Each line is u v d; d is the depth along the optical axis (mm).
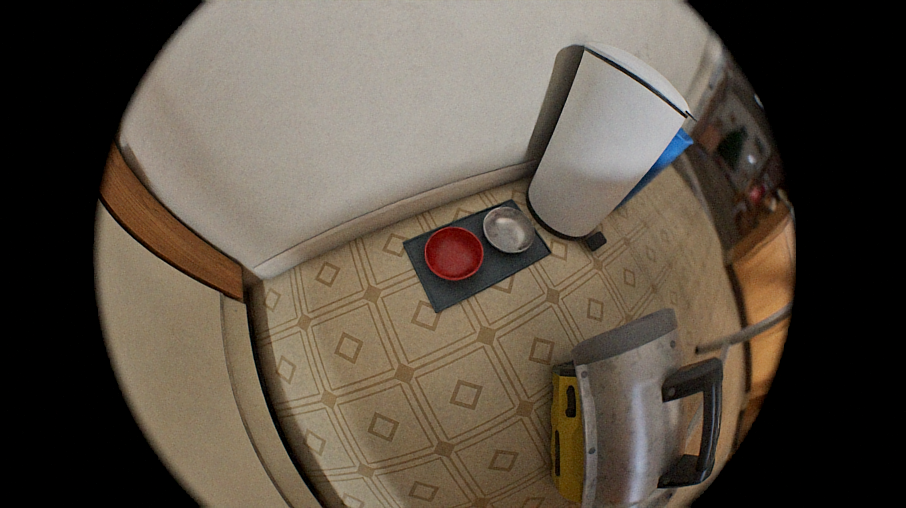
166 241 167
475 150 546
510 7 200
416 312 541
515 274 591
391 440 392
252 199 335
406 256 609
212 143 186
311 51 179
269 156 290
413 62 275
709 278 582
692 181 993
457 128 455
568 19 220
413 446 387
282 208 405
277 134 267
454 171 587
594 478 163
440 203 678
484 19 223
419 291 566
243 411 231
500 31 252
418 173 535
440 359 491
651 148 272
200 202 242
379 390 450
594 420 234
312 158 352
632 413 178
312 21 133
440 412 432
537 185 610
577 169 433
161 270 144
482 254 558
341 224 557
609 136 313
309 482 282
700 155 1538
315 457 338
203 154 184
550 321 532
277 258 515
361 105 311
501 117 470
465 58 297
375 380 461
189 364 151
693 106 508
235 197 302
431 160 514
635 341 224
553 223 615
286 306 529
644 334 219
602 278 588
